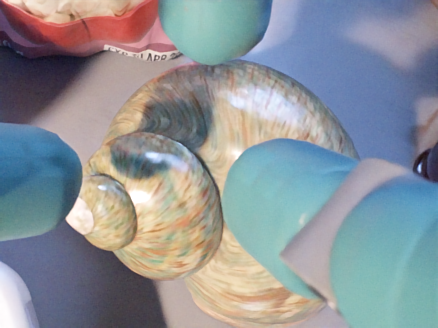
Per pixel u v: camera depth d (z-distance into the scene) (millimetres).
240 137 141
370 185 59
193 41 91
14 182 83
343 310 52
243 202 77
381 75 264
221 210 144
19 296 140
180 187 133
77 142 200
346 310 51
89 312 177
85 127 203
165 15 92
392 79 265
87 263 183
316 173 68
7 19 181
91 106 208
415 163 242
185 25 89
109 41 202
